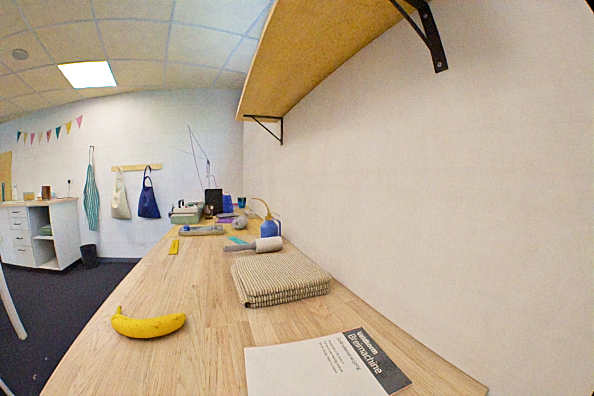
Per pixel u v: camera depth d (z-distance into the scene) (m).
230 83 2.229
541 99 0.086
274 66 0.470
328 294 0.449
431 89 0.234
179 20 1.001
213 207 1.508
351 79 0.422
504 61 0.114
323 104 0.562
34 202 1.116
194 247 0.767
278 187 1.035
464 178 0.205
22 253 1.043
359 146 0.424
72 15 0.476
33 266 1.125
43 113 1.391
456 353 0.182
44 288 1.009
